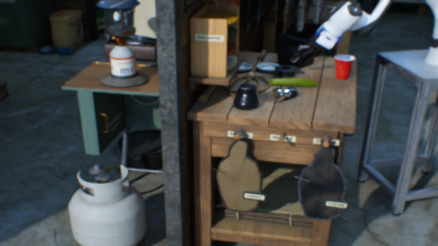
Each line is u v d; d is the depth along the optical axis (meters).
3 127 3.823
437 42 2.598
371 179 3.215
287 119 2.063
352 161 3.411
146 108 2.830
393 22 6.460
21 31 5.216
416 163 3.389
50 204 2.960
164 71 1.935
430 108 4.163
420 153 3.508
